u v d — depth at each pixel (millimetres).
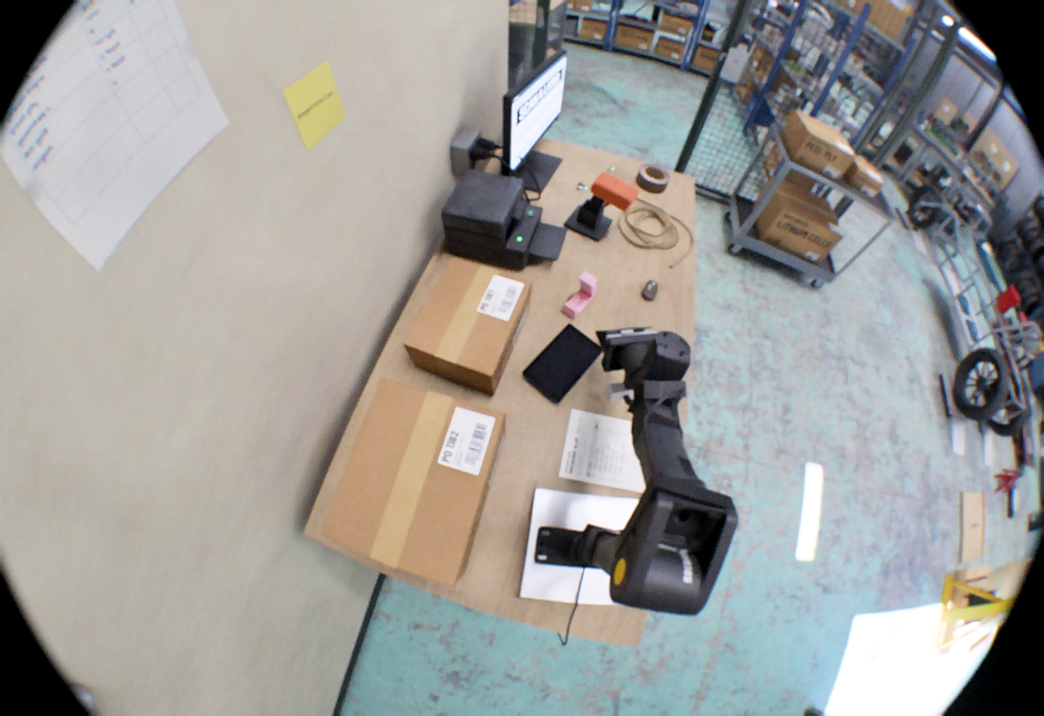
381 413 597
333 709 934
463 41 705
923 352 1894
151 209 234
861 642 1040
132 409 258
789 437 1616
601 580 601
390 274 796
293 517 619
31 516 112
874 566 1241
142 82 163
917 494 1397
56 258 144
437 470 558
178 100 211
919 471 1466
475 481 552
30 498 116
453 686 1111
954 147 2735
